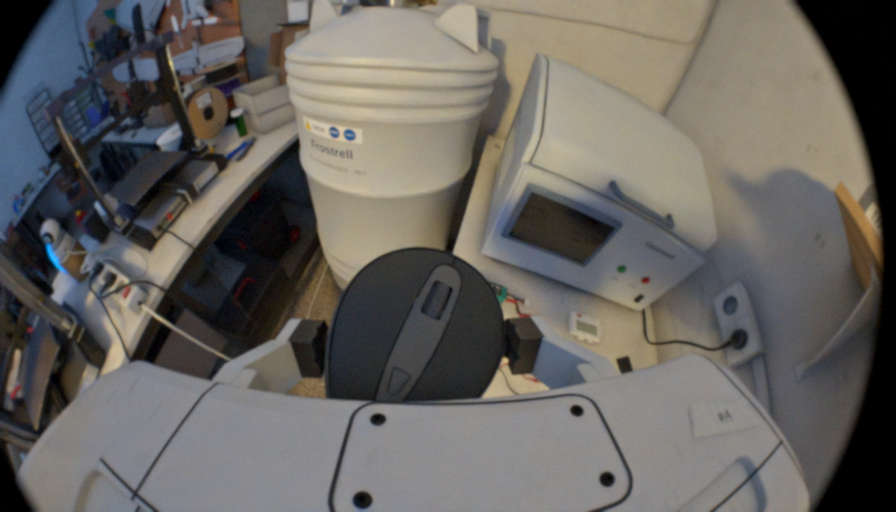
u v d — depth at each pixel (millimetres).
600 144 331
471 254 557
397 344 82
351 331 83
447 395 79
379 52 351
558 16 501
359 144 501
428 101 430
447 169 627
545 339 82
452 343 85
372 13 371
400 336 83
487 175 742
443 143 544
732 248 310
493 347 90
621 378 51
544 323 91
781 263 172
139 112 357
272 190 1597
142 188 432
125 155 1612
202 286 1169
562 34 545
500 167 654
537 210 404
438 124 490
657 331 510
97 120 725
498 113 857
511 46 641
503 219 454
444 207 762
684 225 323
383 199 627
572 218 390
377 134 481
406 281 93
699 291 397
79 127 862
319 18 437
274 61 743
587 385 51
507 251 514
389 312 86
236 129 786
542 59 387
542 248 466
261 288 972
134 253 428
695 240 331
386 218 687
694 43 325
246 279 970
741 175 279
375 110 435
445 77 401
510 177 436
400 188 609
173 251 455
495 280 527
